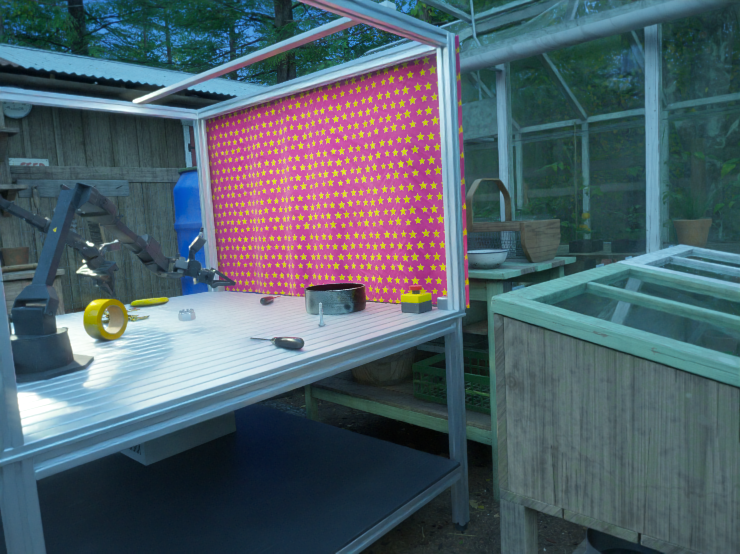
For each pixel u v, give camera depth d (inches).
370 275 76.50
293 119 82.21
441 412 79.93
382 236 73.74
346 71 71.47
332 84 76.56
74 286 188.63
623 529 32.95
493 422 72.54
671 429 30.43
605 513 33.61
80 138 189.03
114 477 67.56
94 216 53.84
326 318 64.85
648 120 75.83
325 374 48.72
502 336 37.12
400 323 59.30
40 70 170.23
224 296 90.70
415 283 71.12
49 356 45.81
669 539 31.17
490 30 141.90
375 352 54.39
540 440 36.08
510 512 38.33
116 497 62.39
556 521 68.62
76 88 173.33
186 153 217.34
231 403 41.36
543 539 65.03
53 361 46.10
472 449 90.90
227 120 93.17
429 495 61.89
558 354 34.52
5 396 29.73
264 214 89.06
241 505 59.15
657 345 30.28
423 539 66.54
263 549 50.85
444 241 68.28
